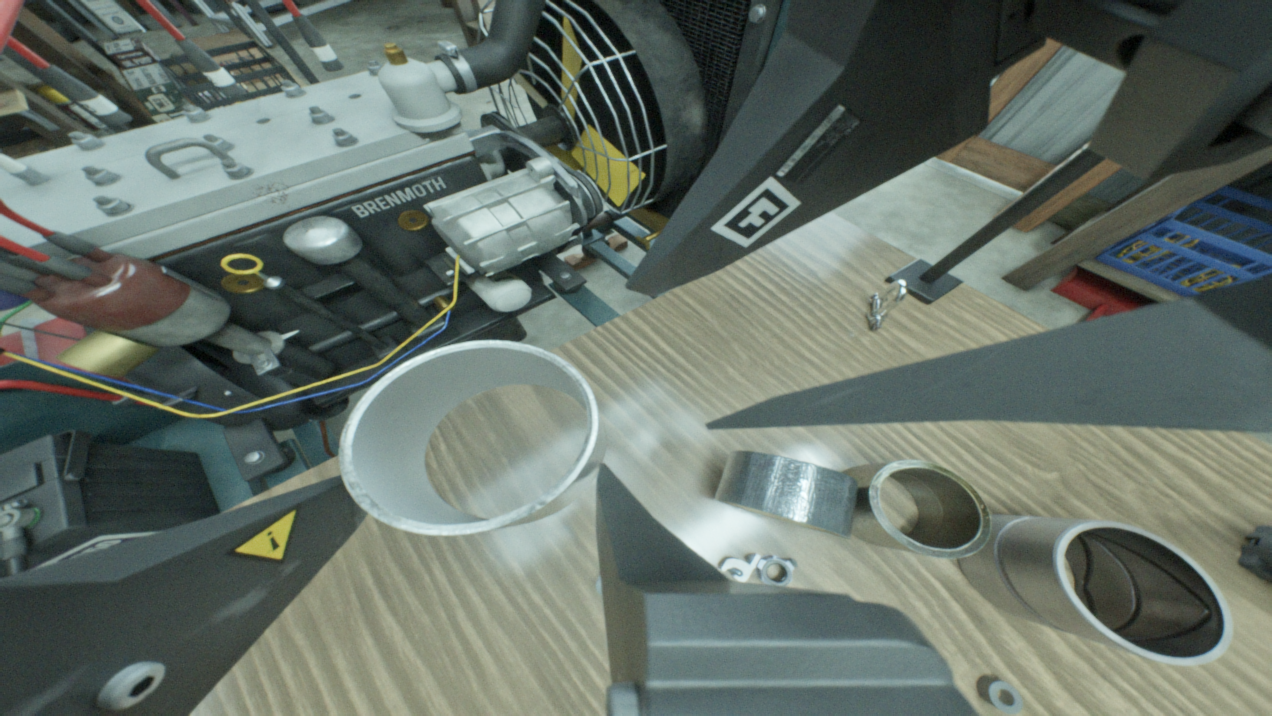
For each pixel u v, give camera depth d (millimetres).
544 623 303
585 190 502
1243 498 347
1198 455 367
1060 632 297
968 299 470
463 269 540
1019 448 373
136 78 1813
